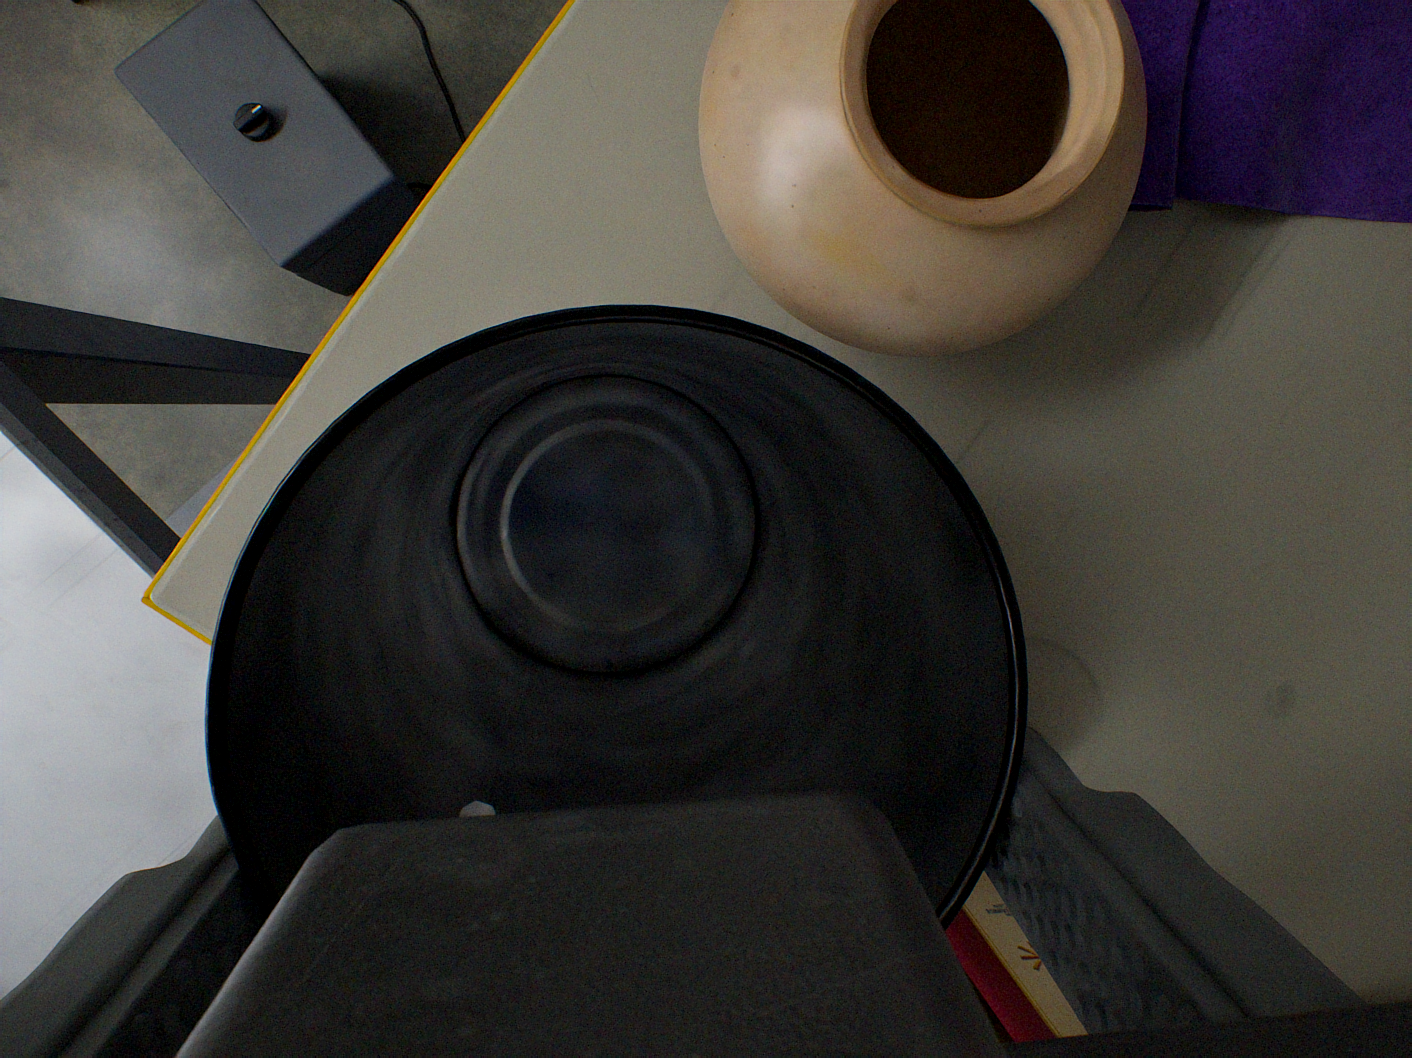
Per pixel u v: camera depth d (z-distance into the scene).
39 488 0.347
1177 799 0.357
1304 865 0.368
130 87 0.847
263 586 0.117
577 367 0.229
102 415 1.115
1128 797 0.121
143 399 0.558
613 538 0.312
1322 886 0.371
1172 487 0.341
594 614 0.315
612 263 0.304
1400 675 0.364
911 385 0.323
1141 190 0.312
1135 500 0.339
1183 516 0.343
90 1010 0.089
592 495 0.309
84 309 1.099
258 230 0.876
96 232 1.090
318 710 0.148
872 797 0.162
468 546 0.305
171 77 0.850
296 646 0.139
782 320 0.314
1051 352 0.328
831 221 0.229
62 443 0.375
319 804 0.138
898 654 0.172
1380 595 0.358
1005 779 0.126
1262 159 0.314
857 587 0.199
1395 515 0.355
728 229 0.247
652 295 0.307
